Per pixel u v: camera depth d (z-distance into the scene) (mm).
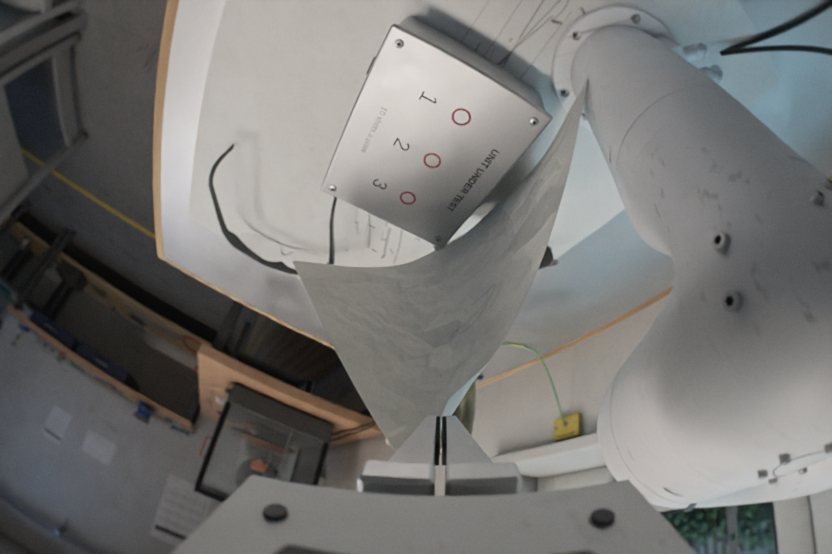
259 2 263
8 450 1460
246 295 660
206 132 385
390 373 222
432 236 377
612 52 196
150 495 2075
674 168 117
